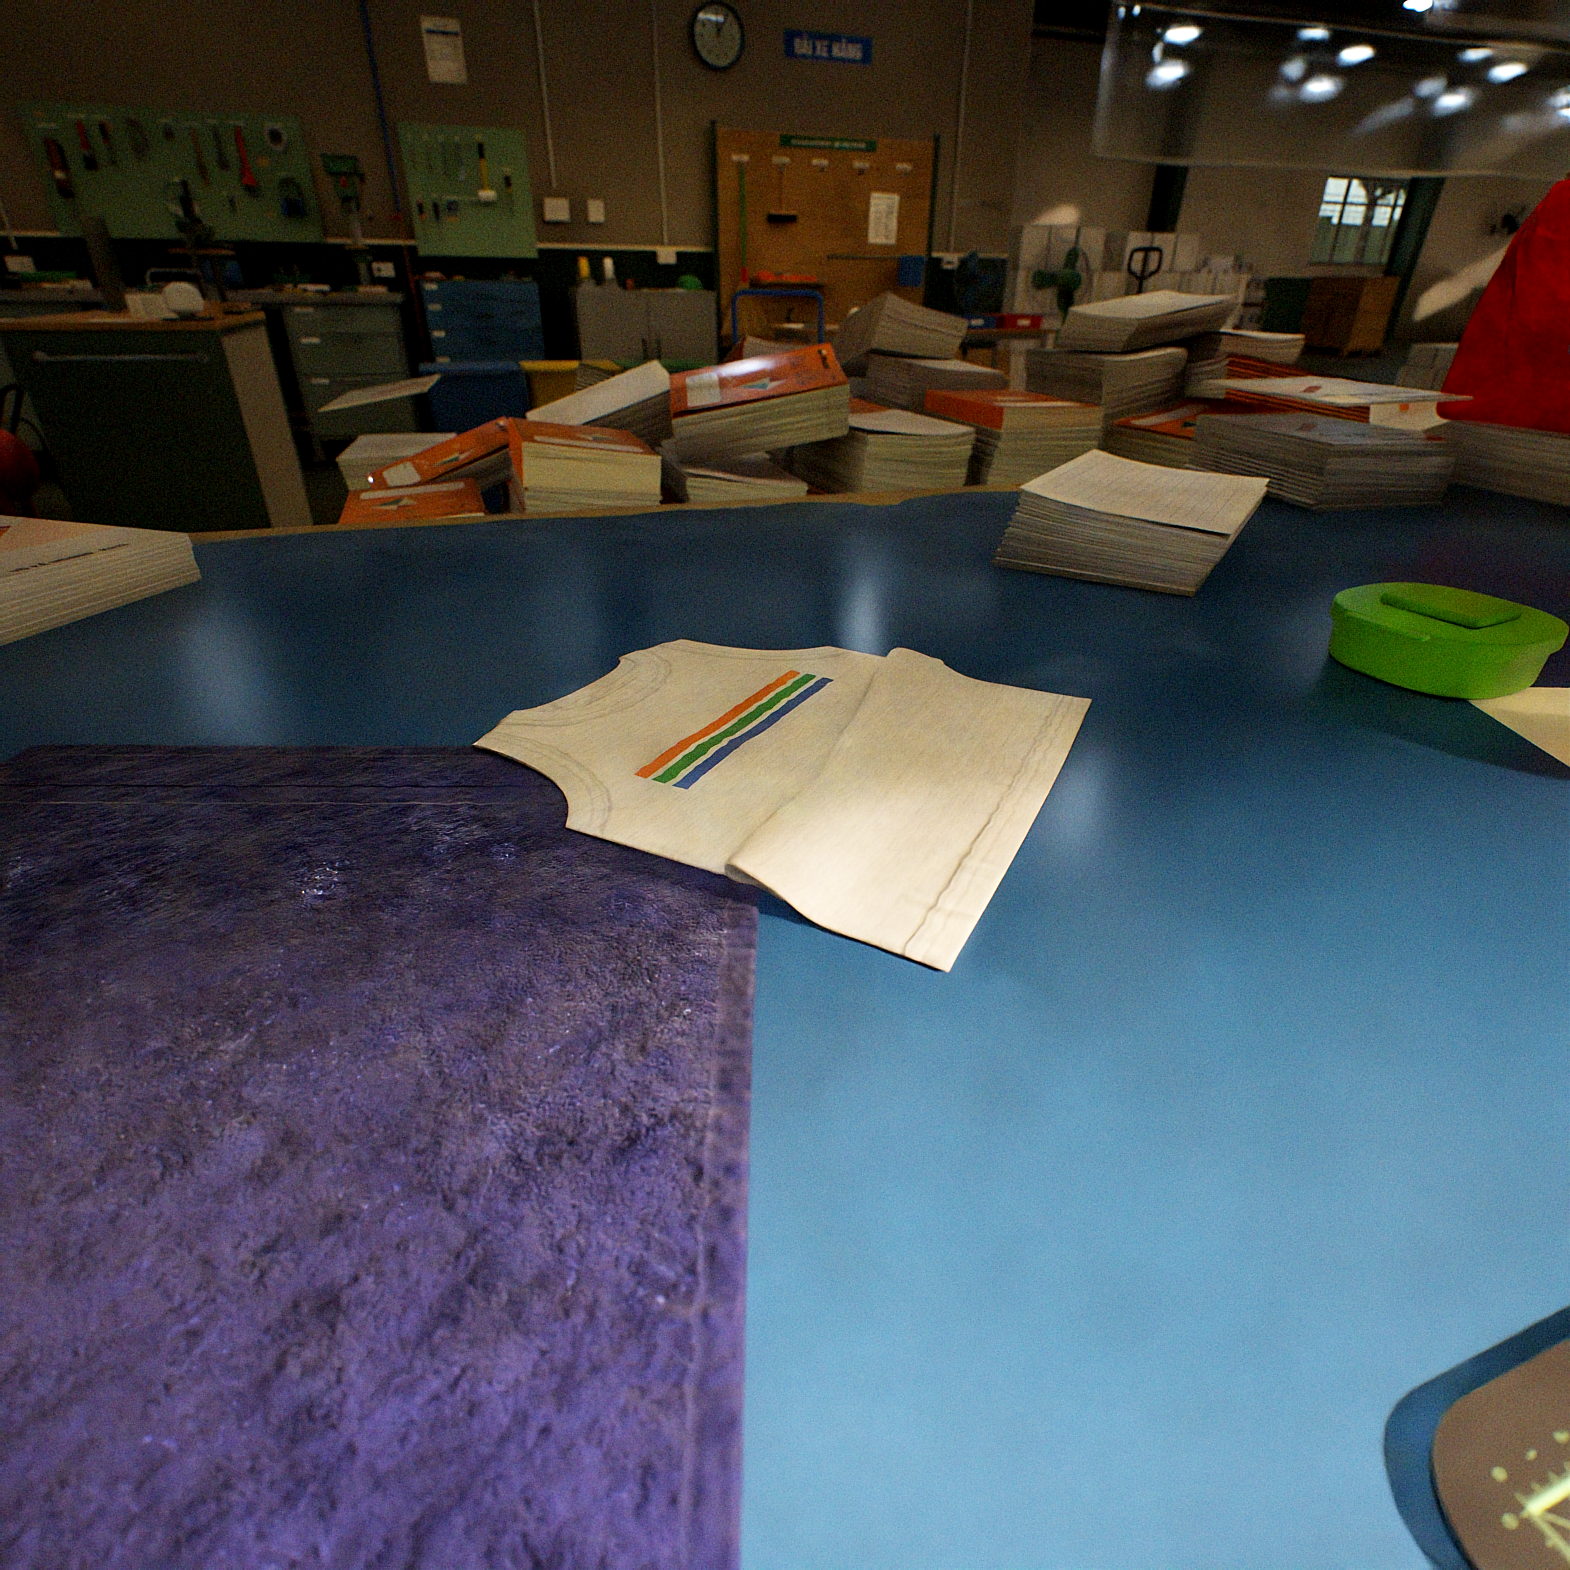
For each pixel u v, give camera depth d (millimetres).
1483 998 319
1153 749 487
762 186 6078
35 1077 277
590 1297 220
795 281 6194
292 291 5055
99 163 5026
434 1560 174
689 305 5938
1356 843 407
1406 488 1020
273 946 333
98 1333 211
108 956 327
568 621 656
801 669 575
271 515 3007
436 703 528
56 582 628
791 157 6055
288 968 322
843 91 6068
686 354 6070
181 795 428
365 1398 199
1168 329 1574
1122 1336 215
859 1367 208
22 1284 221
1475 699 551
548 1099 272
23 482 3763
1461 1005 316
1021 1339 214
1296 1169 256
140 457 2730
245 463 2825
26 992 310
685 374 1323
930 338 1686
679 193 6031
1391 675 565
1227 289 8005
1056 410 1318
